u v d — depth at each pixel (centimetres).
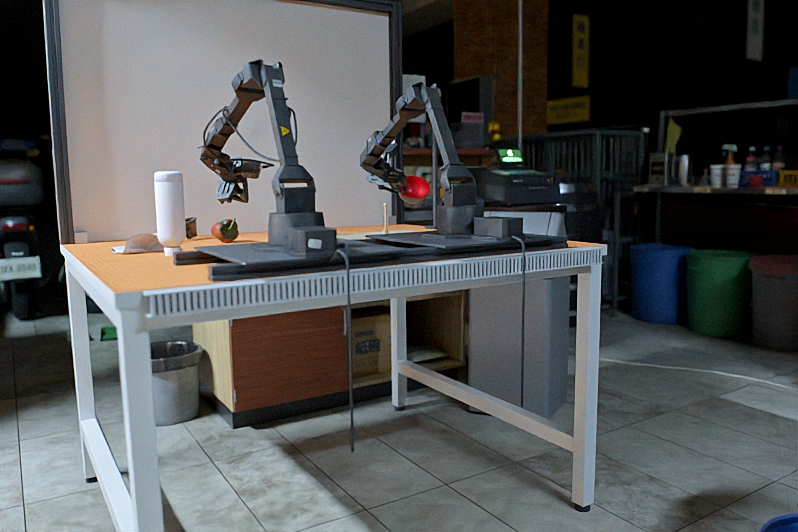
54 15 195.3
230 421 262.0
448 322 320.8
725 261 387.4
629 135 473.2
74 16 201.7
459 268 151.3
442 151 175.4
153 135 218.5
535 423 205.7
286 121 150.1
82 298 206.5
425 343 340.1
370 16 257.9
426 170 352.3
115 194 214.0
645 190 423.3
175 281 126.2
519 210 319.9
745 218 636.1
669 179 450.2
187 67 222.2
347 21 252.8
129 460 121.8
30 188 427.6
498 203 317.9
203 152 171.5
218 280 125.1
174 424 265.5
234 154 234.3
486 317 265.8
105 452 184.9
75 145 205.9
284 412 271.4
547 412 260.0
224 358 258.1
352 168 260.7
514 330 261.1
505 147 366.7
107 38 207.6
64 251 194.4
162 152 220.7
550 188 331.5
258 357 255.6
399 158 268.5
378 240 177.2
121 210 215.5
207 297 120.0
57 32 196.2
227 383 257.4
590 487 191.7
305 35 244.1
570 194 394.3
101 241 213.2
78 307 206.2
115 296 114.1
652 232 734.8
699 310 402.0
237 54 231.0
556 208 333.3
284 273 132.3
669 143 451.0
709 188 384.4
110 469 173.8
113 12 207.7
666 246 457.7
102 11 205.9
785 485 205.2
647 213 735.6
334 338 272.7
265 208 242.7
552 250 171.4
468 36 557.8
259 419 265.7
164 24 216.6
